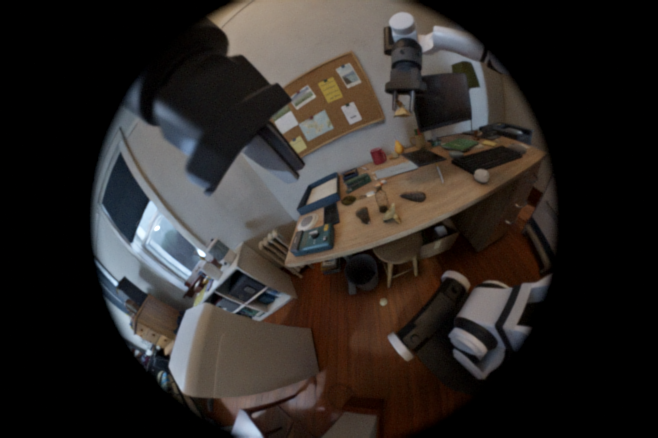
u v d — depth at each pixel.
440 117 0.326
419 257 0.715
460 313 0.133
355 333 0.595
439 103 0.279
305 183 0.916
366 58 0.304
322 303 0.904
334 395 0.264
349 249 0.334
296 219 1.168
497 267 0.269
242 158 0.754
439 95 0.250
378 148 0.612
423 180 0.358
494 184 0.144
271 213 1.040
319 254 0.378
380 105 0.503
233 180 0.778
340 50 0.284
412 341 0.287
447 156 0.362
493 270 0.286
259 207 0.967
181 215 0.595
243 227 0.945
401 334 0.365
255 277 0.758
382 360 0.374
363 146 0.703
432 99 0.279
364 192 0.510
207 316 0.240
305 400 0.251
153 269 0.432
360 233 0.356
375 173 0.576
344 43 0.246
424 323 0.341
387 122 0.570
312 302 0.952
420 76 0.115
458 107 0.246
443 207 0.241
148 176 0.309
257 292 0.819
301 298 1.034
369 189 0.507
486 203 0.316
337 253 0.346
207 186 0.051
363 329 0.595
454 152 0.322
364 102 0.499
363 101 0.495
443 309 0.328
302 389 0.331
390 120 0.557
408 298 0.599
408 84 0.142
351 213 0.450
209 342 0.173
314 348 0.600
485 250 0.399
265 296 0.985
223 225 0.841
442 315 0.311
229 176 0.750
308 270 1.283
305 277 1.224
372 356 0.420
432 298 0.411
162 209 0.459
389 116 0.540
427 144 0.547
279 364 0.311
